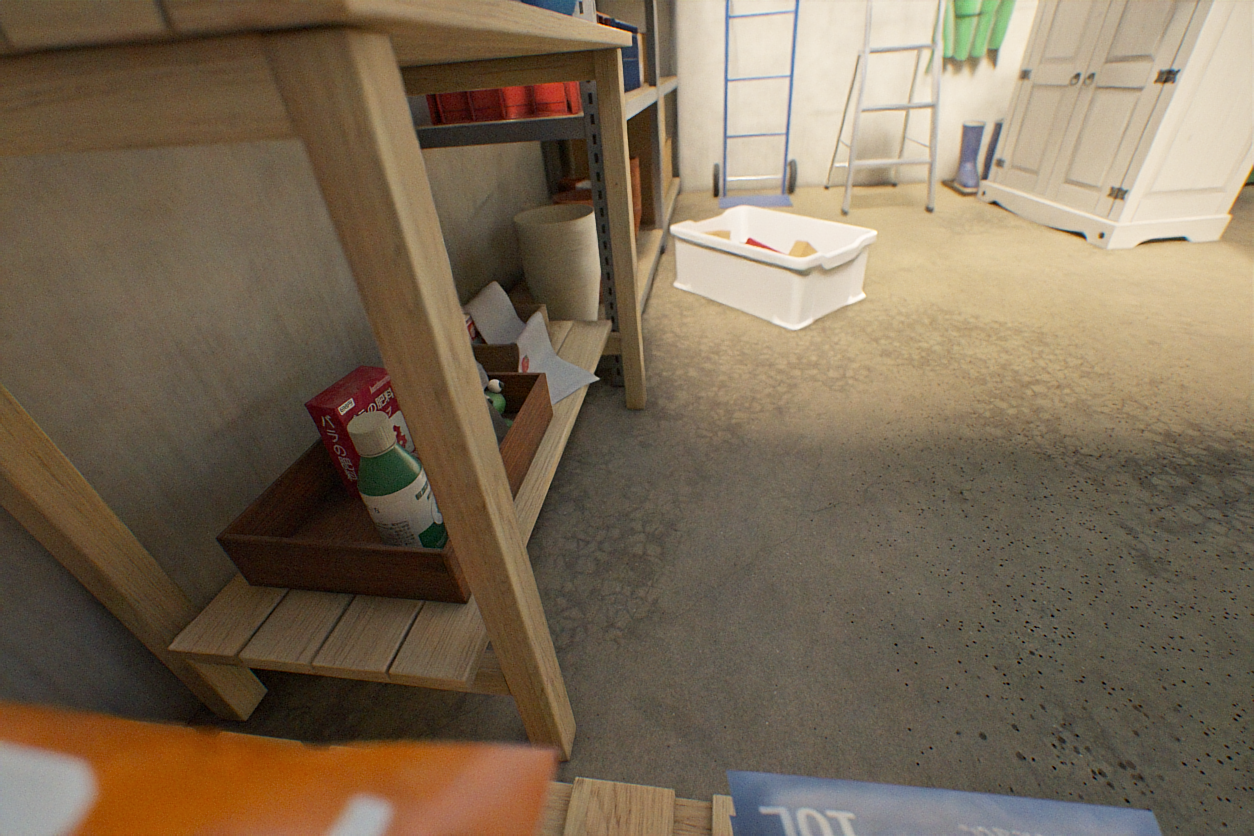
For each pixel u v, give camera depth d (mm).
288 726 730
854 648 769
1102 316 1586
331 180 291
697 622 825
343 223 304
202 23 239
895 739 663
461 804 158
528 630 516
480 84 998
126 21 243
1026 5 2725
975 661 739
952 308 1709
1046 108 2334
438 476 409
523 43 567
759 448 1179
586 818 511
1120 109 1988
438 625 602
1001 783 616
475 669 568
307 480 754
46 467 516
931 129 2583
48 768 132
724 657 773
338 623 613
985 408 1240
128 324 662
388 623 609
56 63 279
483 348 1016
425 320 333
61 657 598
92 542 554
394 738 707
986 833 347
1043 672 719
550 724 615
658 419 1302
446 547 584
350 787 145
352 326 1077
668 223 2599
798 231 1951
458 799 158
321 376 993
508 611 497
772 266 1631
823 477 1083
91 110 290
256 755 159
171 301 714
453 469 403
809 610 828
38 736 142
